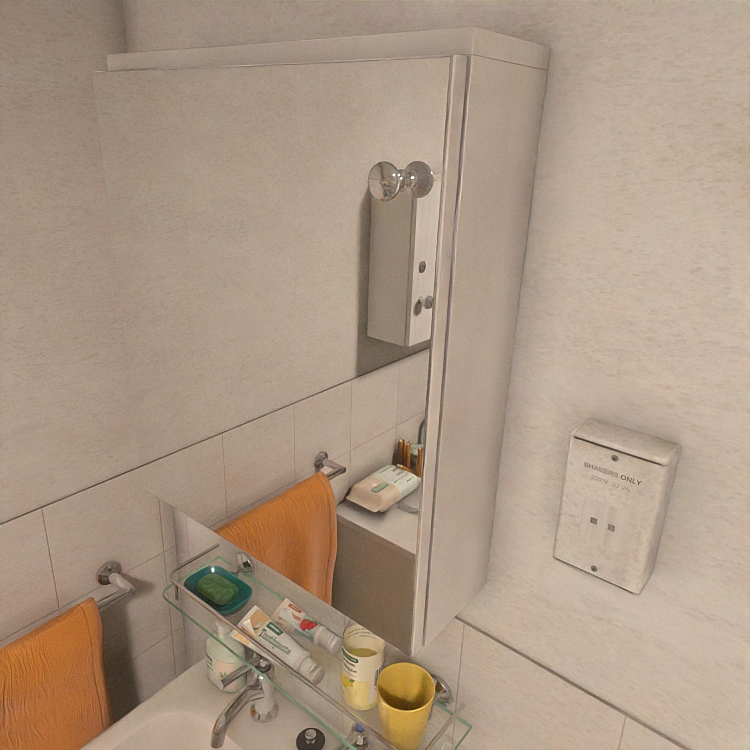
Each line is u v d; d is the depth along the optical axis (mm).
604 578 598
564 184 570
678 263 527
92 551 1087
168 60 672
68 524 1038
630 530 569
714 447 547
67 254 930
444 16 601
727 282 508
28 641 949
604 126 536
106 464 1070
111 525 1104
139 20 889
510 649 751
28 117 846
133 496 1124
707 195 501
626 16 505
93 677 1025
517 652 747
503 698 779
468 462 628
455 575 673
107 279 988
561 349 613
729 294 509
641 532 562
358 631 844
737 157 482
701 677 611
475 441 629
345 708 785
